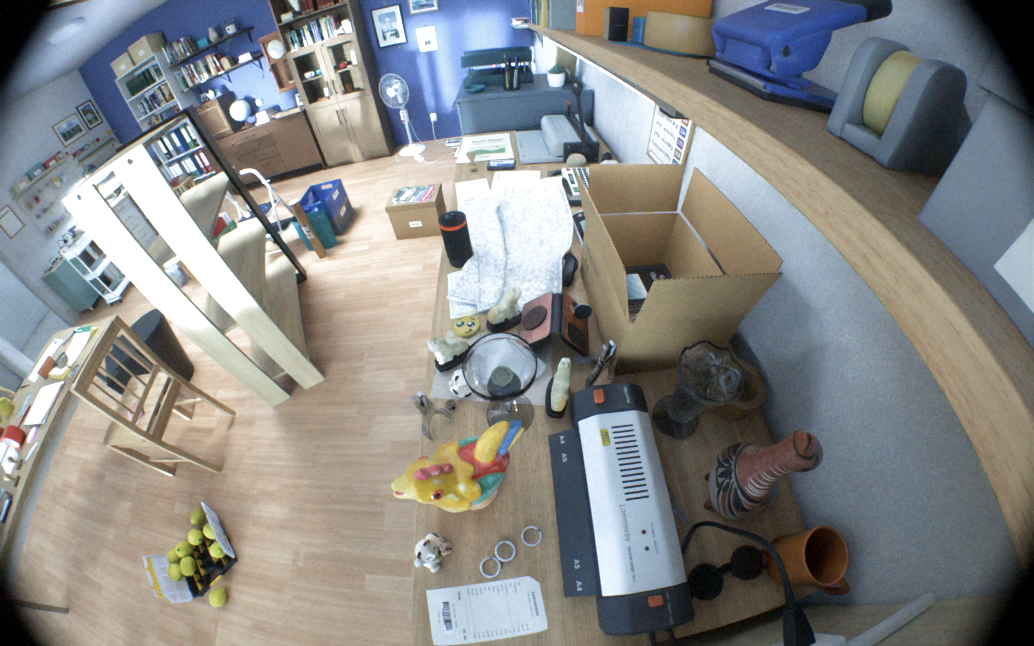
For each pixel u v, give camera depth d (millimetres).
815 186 118
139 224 2872
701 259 581
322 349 1778
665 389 562
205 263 942
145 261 794
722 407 501
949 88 78
